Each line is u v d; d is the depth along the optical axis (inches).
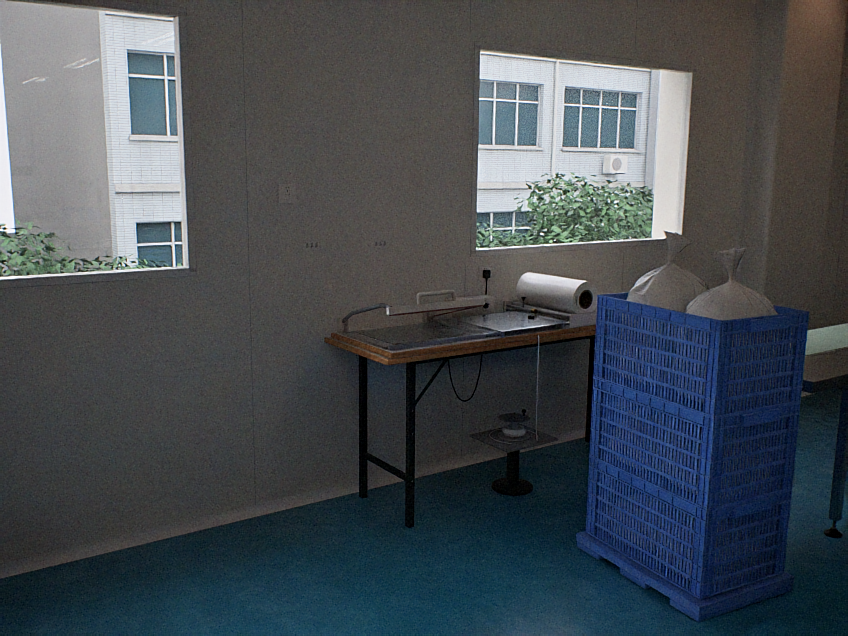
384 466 146.94
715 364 108.72
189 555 131.40
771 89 204.23
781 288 215.87
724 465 111.98
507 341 145.22
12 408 122.26
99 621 112.29
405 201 155.29
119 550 132.83
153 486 136.29
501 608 116.68
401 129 152.37
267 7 134.56
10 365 121.19
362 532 140.26
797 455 180.17
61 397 125.92
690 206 201.79
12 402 122.13
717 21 196.83
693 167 200.16
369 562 129.73
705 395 110.61
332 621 112.90
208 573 125.71
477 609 116.35
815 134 213.71
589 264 185.32
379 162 150.83
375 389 158.08
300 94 140.12
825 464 174.87
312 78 140.90
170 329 133.80
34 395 123.70
